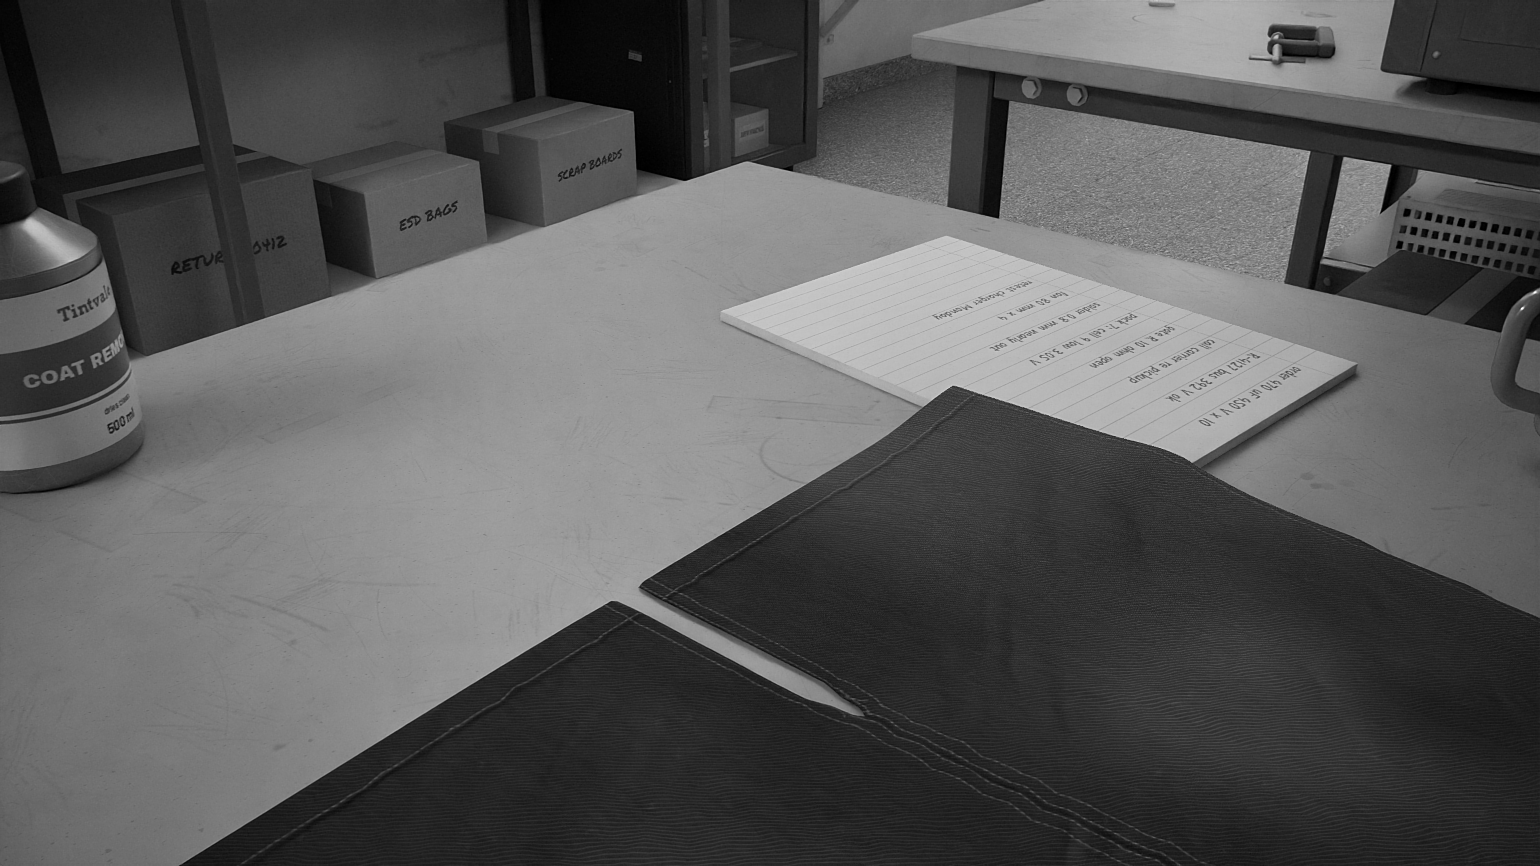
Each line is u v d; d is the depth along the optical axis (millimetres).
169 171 2427
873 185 3741
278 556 554
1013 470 612
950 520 575
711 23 3000
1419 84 1007
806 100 3660
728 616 510
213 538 566
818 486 602
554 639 497
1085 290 818
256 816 417
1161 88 1059
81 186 2339
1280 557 549
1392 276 1940
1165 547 556
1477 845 403
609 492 603
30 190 579
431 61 3309
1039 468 611
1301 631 502
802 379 713
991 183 1245
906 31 4915
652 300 818
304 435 653
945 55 1174
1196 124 1085
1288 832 408
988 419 651
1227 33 1195
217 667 486
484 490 604
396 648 496
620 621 507
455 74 3378
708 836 406
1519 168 946
